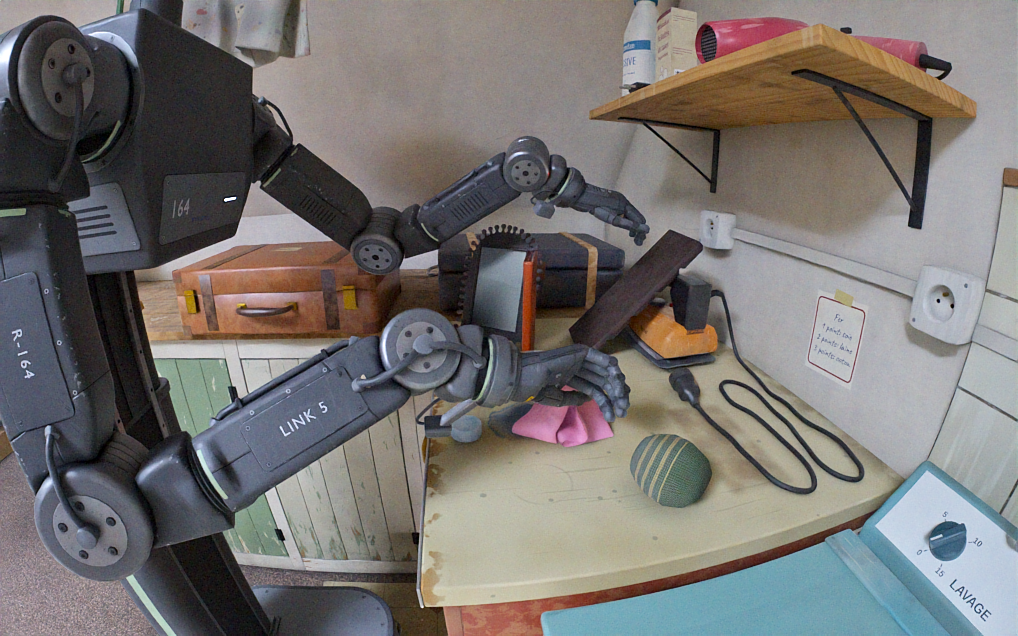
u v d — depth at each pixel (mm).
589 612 263
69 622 671
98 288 378
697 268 918
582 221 1518
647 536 357
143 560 203
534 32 921
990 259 286
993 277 280
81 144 236
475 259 798
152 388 480
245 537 1075
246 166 478
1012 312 259
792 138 582
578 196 629
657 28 657
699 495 379
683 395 589
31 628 578
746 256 738
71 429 183
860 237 471
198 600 485
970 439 300
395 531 1130
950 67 240
